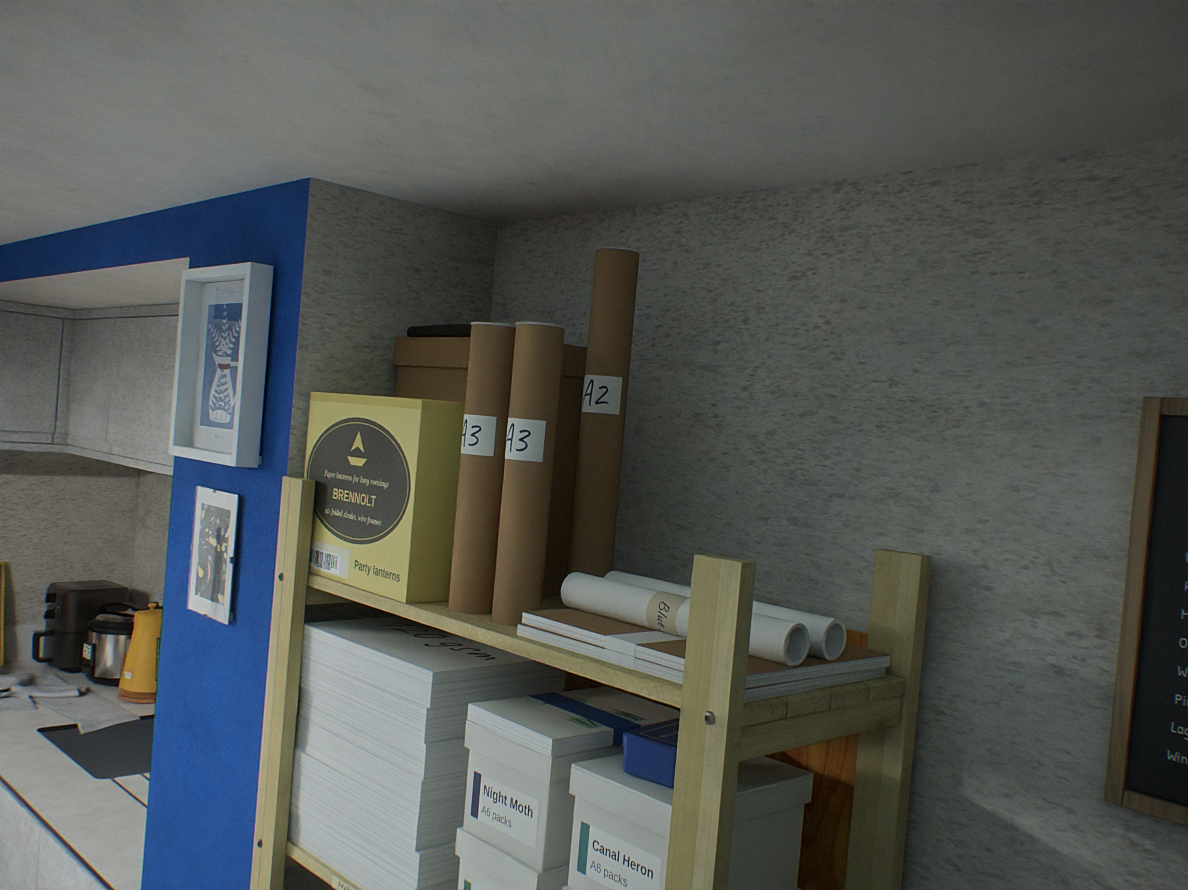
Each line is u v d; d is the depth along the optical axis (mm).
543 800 1120
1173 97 869
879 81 890
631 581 1207
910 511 1143
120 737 2955
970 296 1105
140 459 2815
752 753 928
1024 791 1042
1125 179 1000
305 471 1468
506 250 1657
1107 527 997
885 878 1096
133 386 2807
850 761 1154
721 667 899
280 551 1452
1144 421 955
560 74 942
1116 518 992
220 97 1106
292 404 1463
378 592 1318
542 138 1157
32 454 3450
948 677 1104
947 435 1117
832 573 1209
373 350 1542
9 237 2342
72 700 3062
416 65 951
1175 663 934
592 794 1063
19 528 3441
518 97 1019
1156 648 945
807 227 1255
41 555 3491
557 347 1193
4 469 3398
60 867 2199
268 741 1451
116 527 3646
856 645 1155
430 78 984
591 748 1140
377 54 930
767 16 775
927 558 1092
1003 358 1077
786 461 1262
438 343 1475
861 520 1185
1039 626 1039
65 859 2180
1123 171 1002
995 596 1072
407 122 1140
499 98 1027
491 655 1347
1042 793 1029
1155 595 948
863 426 1189
